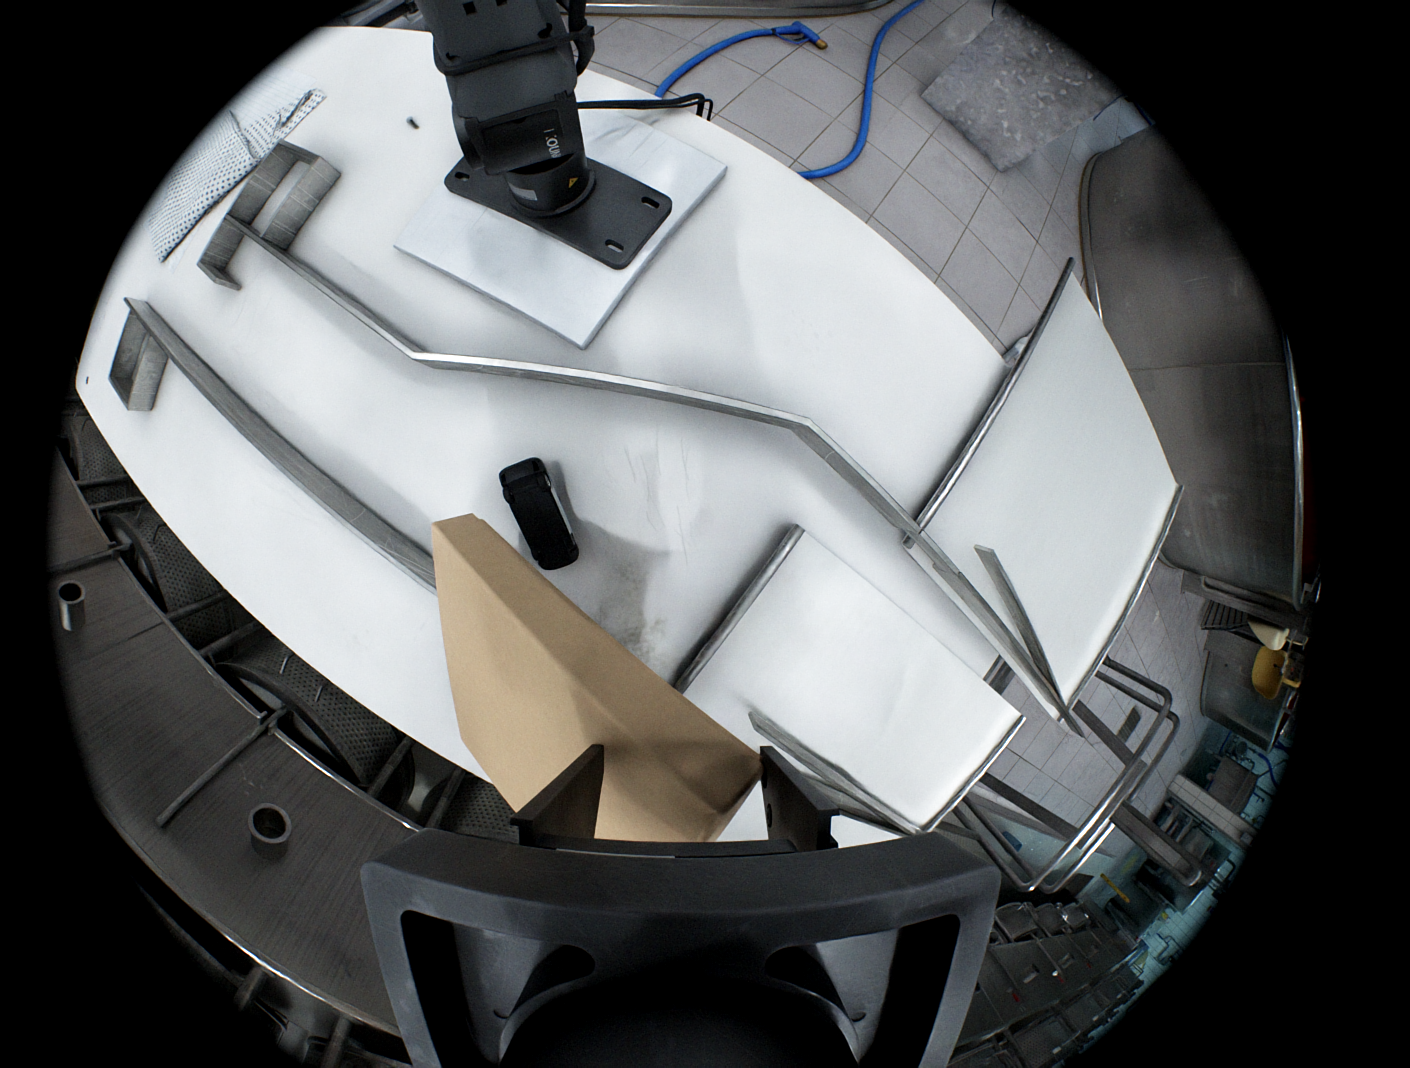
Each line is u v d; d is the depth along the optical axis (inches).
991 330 45.67
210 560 11.80
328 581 12.71
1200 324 26.47
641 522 13.43
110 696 12.16
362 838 22.73
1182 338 30.51
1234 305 19.58
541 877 2.04
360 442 11.90
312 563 12.50
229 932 9.41
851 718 15.73
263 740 22.54
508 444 12.53
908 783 16.91
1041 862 64.50
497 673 7.75
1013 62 21.00
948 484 13.33
